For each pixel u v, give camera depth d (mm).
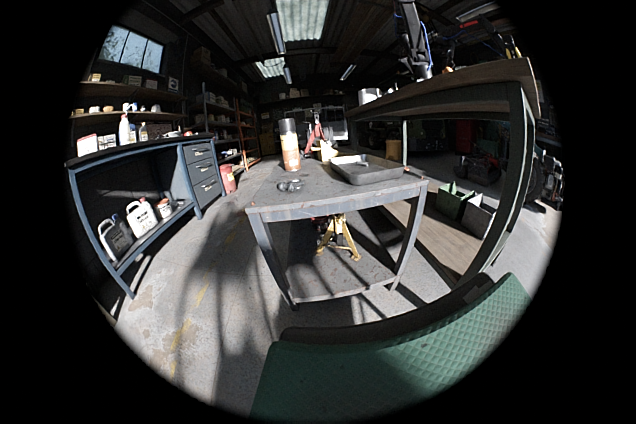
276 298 492
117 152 325
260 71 4424
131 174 701
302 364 53
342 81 5621
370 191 297
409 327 80
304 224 854
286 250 810
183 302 352
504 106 162
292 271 521
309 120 6031
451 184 567
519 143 71
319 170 517
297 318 397
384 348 56
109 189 394
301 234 763
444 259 307
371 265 495
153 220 645
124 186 594
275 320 384
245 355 208
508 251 230
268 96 5372
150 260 527
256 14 1569
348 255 574
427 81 270
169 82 1121
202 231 1003
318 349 69
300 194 329
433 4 771
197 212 1181
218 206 1502
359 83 5440
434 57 2613
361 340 84
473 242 298
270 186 407
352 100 5899
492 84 98
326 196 303
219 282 544
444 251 336
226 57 2691
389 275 425
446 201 505
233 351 211
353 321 358
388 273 435
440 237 404
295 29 2379
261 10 1491
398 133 2883
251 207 287
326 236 594
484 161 1019
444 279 266
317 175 459
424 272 473
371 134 4150
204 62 1558
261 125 5851
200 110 1970
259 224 298
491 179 935
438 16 949
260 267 678
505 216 110
